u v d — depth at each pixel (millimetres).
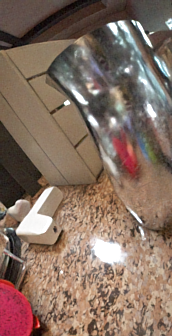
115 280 146
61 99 307
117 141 118
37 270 223
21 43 3389
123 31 73
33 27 3119
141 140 109
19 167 521
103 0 2650
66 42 336
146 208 141
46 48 289
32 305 162
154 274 126
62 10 2768
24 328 101
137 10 2812
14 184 568
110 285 144
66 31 3807
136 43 79
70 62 91
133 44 79
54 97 295
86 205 305
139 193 135
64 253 228
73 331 107
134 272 142
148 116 100
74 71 96
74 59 88
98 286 150
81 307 134
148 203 135
